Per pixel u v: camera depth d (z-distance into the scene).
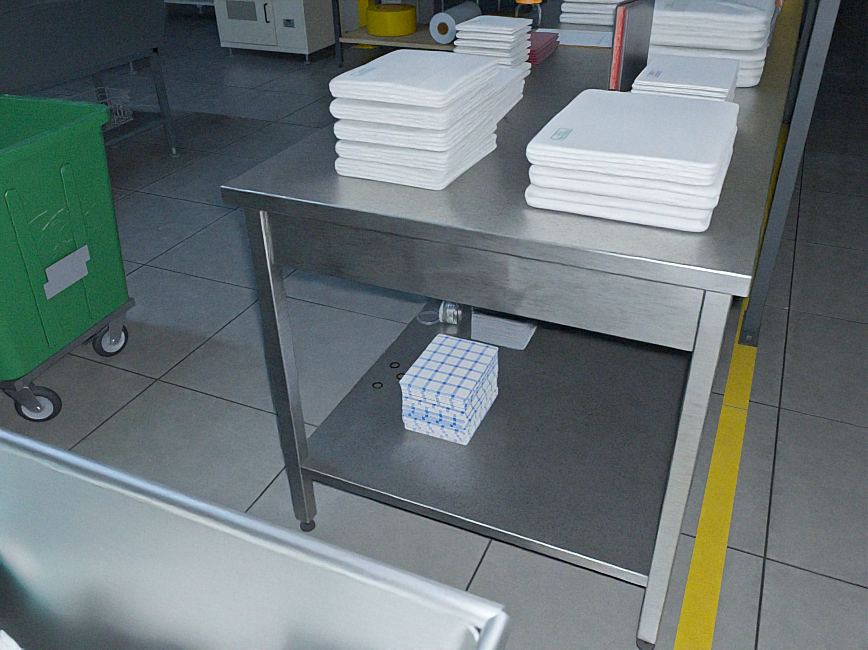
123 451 2.097
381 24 5.631
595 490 1.628
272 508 1.902
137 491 0.713
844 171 3.760
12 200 1.905
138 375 2.403
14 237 1.943
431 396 1.719
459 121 1.303
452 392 1.696
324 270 1.394
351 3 6.525
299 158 1.459
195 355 2.493
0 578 0.881
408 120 1.258
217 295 2.830
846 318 2.604
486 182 1.334
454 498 1.617
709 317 1.113
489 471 1.685
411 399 1.752
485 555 1.762
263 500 1.926
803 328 2.555
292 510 1.895
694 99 1.358
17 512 0.816
